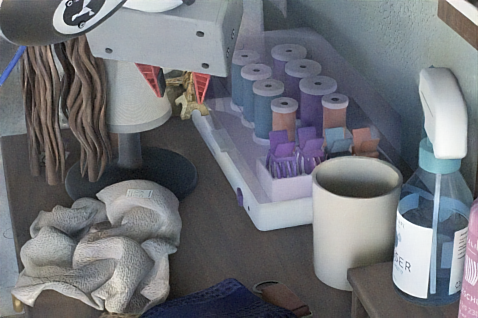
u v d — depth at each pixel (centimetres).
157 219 113.0
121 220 113.8
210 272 110.5
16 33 65.6
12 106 214.0
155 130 139.0
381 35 141.6
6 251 227.7
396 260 93.1
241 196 118.6
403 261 91.9
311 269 110.9
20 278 106.6
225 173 125.5
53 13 64.4
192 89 97.1
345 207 102.7
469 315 85.9
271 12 192.2
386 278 96.7
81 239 115.0
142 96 118.2
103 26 83.0
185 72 96.3
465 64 118.0
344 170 109.7
